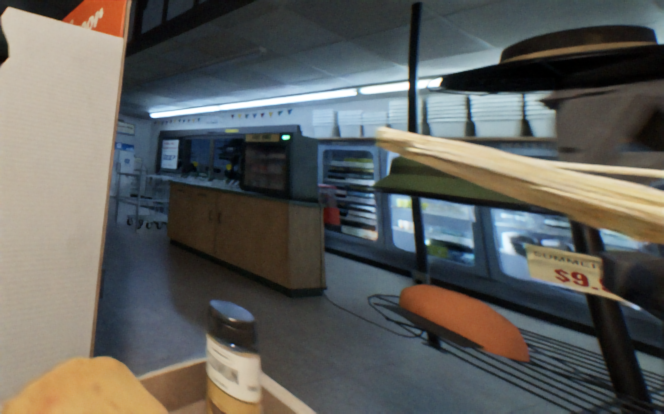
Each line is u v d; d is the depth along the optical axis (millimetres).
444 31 3371
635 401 903
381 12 3086
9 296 447
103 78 548
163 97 7243
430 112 4776
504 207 1015
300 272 2996
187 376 347
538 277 1004
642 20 3145
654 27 3247
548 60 948
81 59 528
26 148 470
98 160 533
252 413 303
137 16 4411
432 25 3272
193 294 2609
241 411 302
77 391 141
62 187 496
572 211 208
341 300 3149
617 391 936
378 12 3088
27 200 467
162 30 3820
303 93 5676
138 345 1776
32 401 142
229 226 3480
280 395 397
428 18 3158
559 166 203
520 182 203
